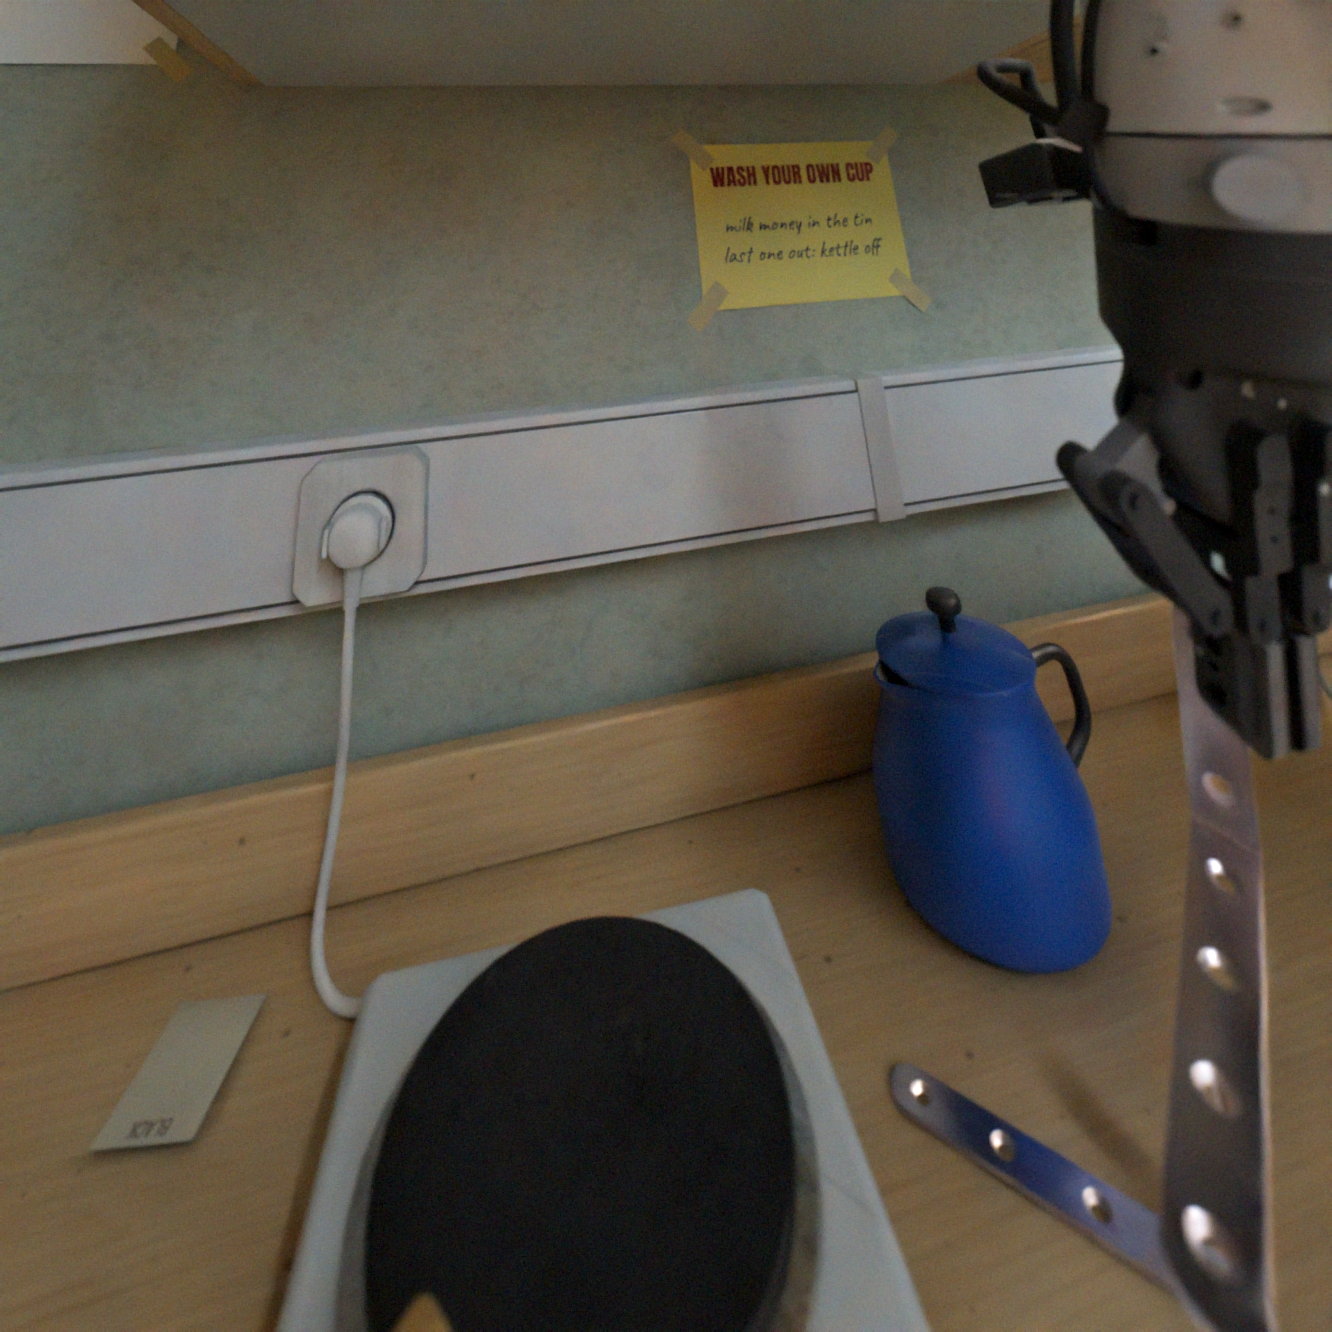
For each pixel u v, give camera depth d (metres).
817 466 0.490
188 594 0.394
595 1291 0.176
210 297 0.481
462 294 0.516
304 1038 0.305
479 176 0.549
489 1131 0.211
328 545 0.381
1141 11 0.208
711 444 0.480
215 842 0.368
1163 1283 0.214
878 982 0.311
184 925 0.355
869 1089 0.271
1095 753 0.443
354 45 0.464
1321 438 0.198
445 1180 0.200
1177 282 0.199
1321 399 0.208
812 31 0.499
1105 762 0.435
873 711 0.452
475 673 0.440
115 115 0.508
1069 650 0.491
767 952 0.273
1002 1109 0.262
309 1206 0.209
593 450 0.463
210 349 0.470
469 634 0.446
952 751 0.345
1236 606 0.201
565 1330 0.170
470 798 0.395
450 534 0.430
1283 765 0.422
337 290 0.499
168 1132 0.270
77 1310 0.226
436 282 0.515
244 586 0.400
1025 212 0.644
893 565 0.514
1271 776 0.414
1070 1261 0.221
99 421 0.444
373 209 0.524
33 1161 0.267
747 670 0.471
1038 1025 0.290
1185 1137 0.155
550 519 0.444
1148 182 0.207
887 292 0.585
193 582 0.396
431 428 0.450
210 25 0.415
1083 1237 0.226
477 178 0.548
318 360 0.481
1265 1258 0.138
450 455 0.444
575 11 0.433
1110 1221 0.228
